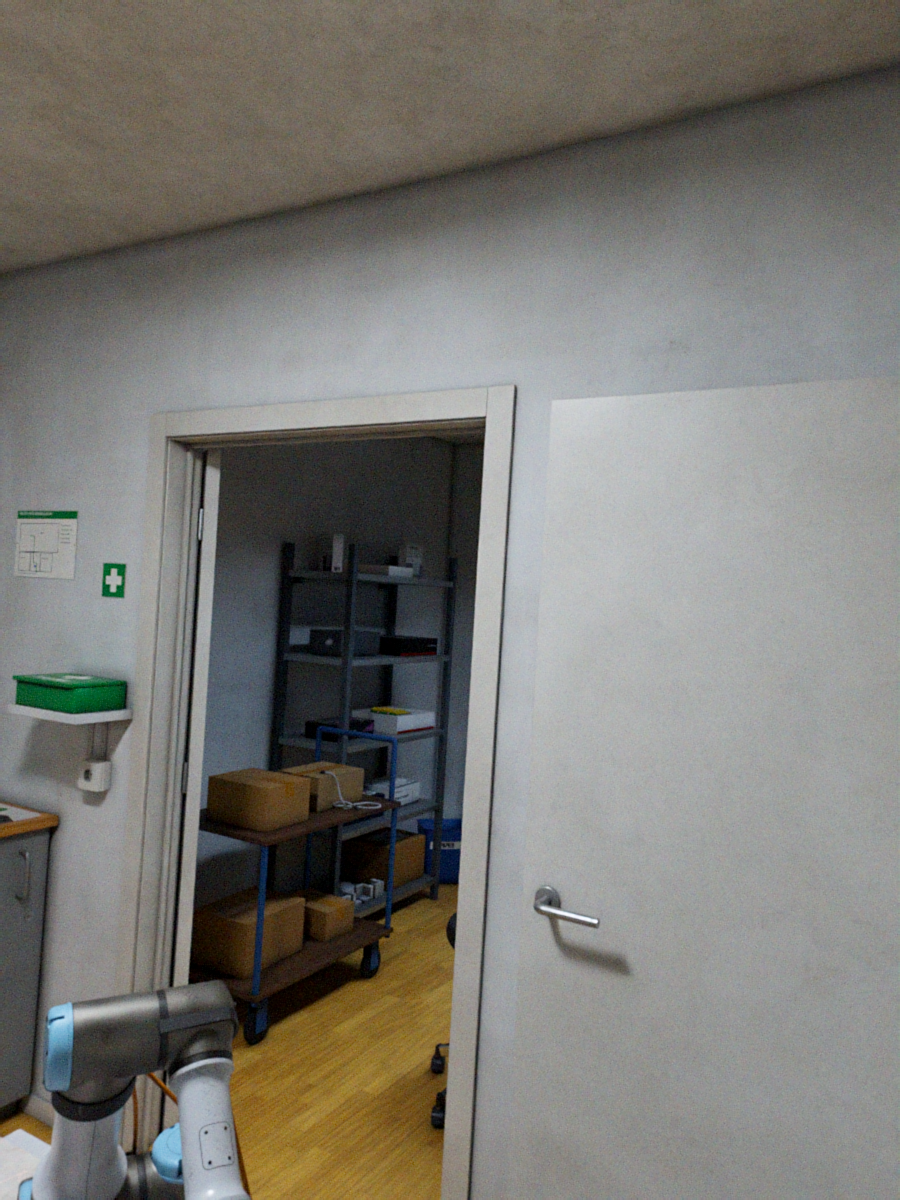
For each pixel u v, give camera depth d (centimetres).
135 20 158.4
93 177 219.8
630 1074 163.5
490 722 194.7
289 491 428.1
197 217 238.8
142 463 257.5
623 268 183.4
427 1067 309.7
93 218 244.3
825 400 150.1
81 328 273.3
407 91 174.0
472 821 196.3
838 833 147.2
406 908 463.8
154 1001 90.0
